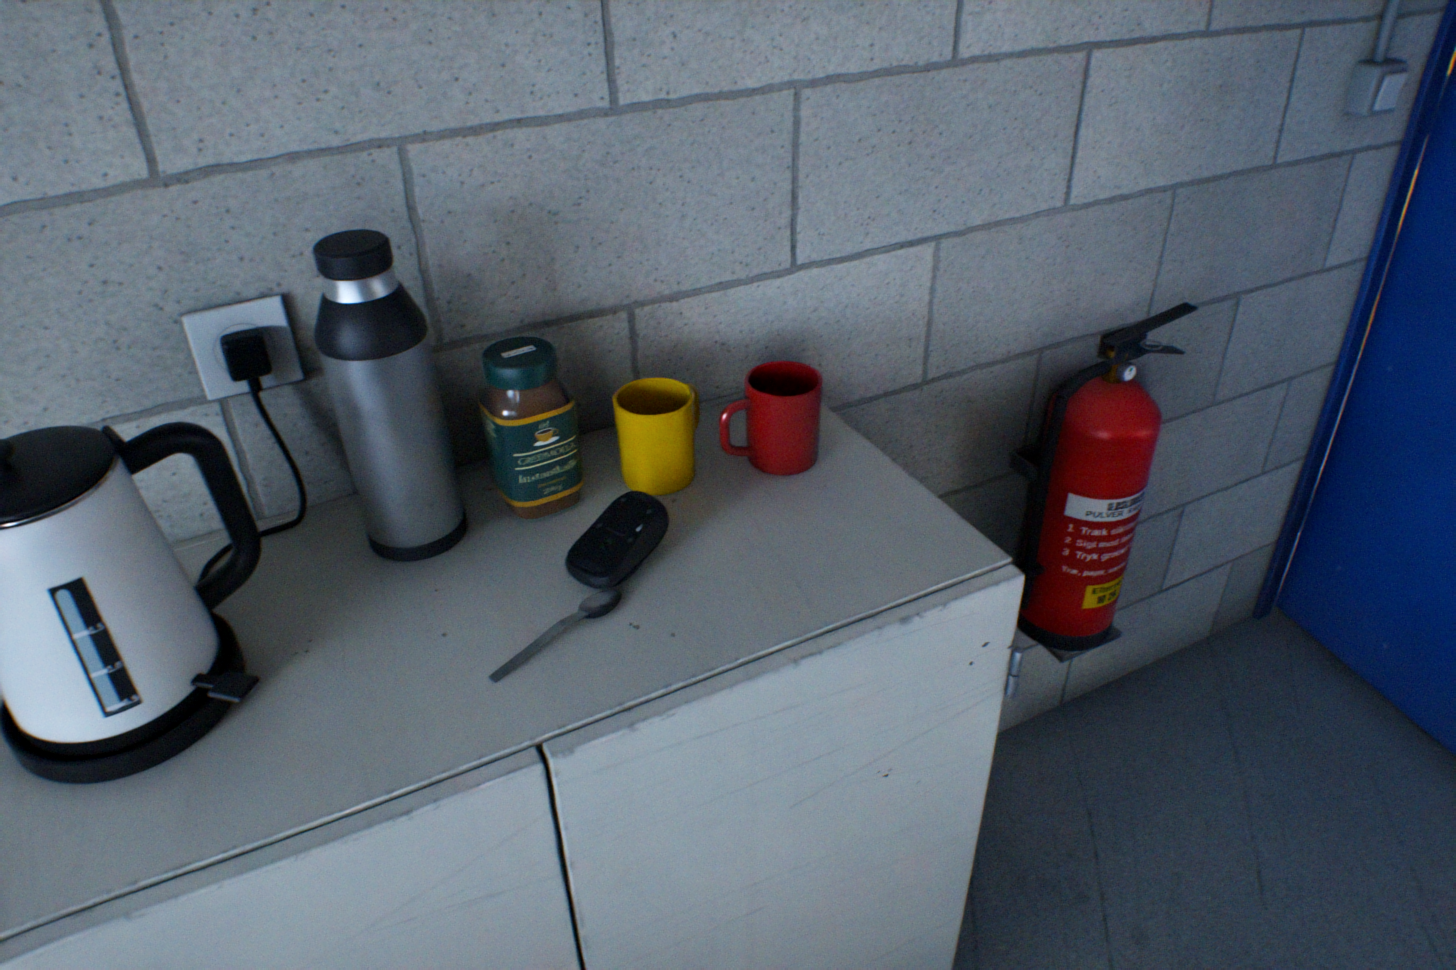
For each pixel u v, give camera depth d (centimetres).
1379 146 155.2
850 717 89.2
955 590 89.3
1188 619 199.9
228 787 72.1
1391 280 171.5
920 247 122.0
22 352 82.5
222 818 69.8
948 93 113.1
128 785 72.1
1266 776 177.1
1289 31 133.4
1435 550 174.1
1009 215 126.1
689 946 95.1
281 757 74.4
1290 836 166.3
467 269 97.3
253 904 67.7
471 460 107.7
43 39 72.9
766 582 90.2
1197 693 194.3
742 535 96.1
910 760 97.2
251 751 74.9
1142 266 142.4
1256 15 129.1
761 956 102.2
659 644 83.8
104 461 68.1
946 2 107.3
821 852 97.8
